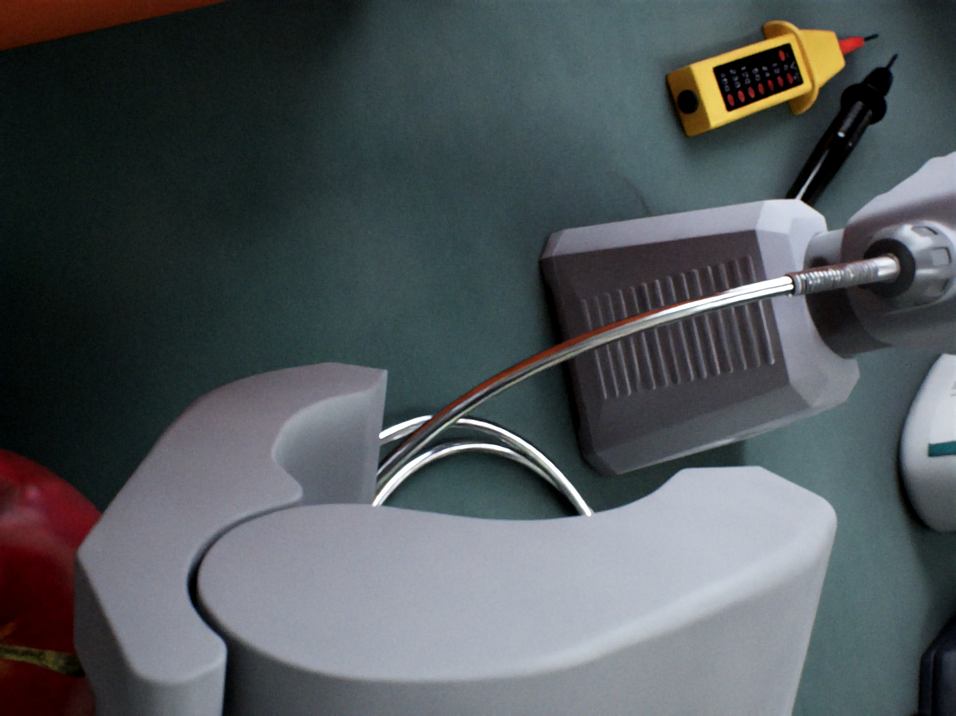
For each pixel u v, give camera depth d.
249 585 0.172
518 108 0.461
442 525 0.193
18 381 0.322
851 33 0.628
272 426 0.216
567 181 0.472
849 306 0.400
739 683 0.199
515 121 0.459
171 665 0.154
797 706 0.507
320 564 0.179
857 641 0.541
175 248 0.358
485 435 0.423
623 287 0.435
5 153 0.331
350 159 0.406
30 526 0.243
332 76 0.407
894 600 0.565
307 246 0.389
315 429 0.232
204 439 0.208
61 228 0.337
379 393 0.262
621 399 0.439
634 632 0.174
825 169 0.564
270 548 0.181
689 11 0.542
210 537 0.182
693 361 0.423
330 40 0.409
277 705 0.160
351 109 0.410
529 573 0.183
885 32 0.651
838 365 0.415
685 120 0.522
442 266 0.424
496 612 0.173
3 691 0.241
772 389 0.409
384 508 0.195
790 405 0.412
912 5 0.676
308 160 0.395
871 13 0.645
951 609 0.595
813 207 0.578
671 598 0.182
